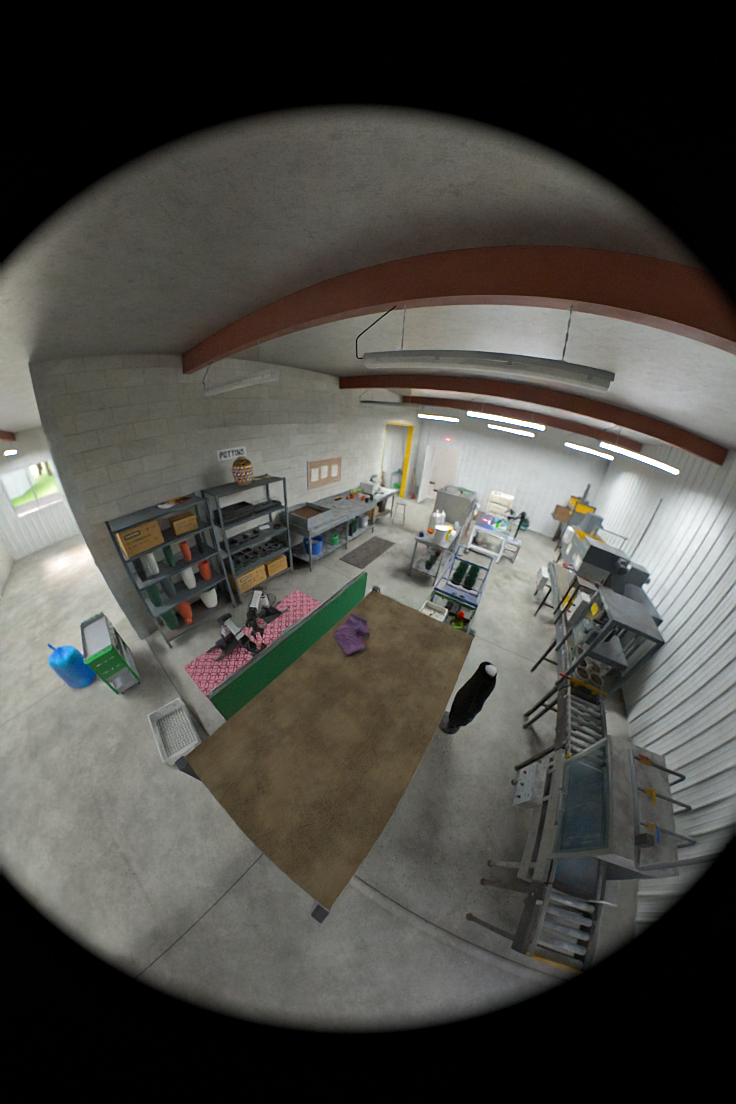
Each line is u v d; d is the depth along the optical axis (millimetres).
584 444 5413
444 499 4934
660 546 2544
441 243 587
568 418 3986
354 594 1995
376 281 851
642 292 334
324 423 4444
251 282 926
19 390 1304
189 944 591
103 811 1178
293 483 4445
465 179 268
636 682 2209
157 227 379
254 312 1304
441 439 8081
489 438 7109
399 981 534
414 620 1210
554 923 471
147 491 2429
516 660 3052
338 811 529
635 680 2246
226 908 873
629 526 3646
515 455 6856
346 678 919
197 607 3433
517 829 1379
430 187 323
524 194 258
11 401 1464
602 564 2403
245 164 231
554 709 2076
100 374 1490
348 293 952
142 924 597
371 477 6656
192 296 952
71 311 647
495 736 2179
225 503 3440
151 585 2439
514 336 1332
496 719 2346
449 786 1792
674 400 1110
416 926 858
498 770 1869
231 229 497
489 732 2224
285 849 431
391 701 842
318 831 479
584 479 5816
